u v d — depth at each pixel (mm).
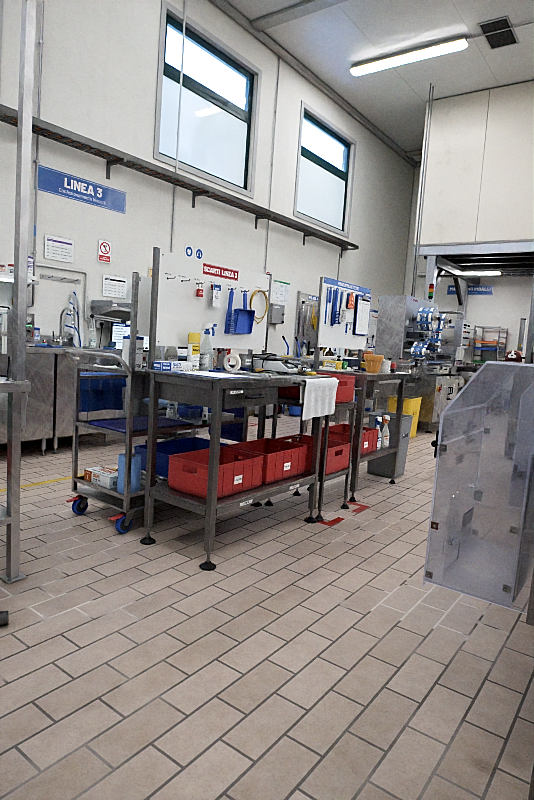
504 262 8675
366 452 3878
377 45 6772
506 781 1331
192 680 1659
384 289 10560
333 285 3851
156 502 2948
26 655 1721
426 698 1644
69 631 1879
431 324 6971
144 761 1325
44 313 4821
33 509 3098
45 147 4630
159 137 5606
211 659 1776
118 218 5338
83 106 4871
